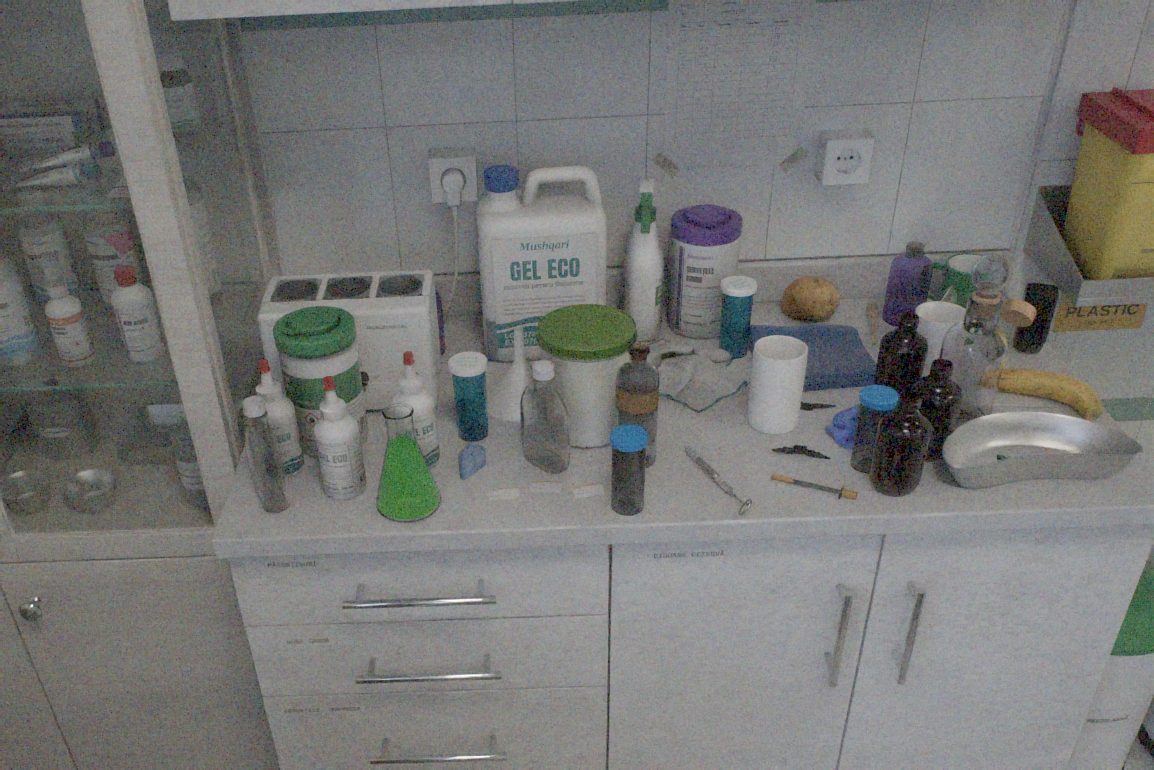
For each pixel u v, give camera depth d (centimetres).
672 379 160.1
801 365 143.7
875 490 138.2
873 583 144.5
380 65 161.0
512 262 159.1
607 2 155.8
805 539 139.2
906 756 163.5
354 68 161.3
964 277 166.4
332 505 141.1
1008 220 174.8
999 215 174.3
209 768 188.9
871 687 154.9
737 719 158.8
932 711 157.8
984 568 141.9
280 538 136.2
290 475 145.9
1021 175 170.5
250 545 136.7
